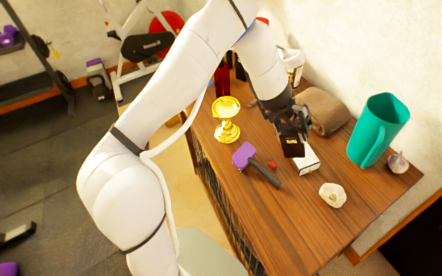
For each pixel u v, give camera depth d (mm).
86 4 1962
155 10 1964
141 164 297
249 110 873
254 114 857
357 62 750
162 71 289
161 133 1814
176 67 283
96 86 2029
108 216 248
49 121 1977
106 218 249
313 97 838
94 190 260
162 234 357
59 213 1405
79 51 2136
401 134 696
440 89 566
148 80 2309
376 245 946
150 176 286
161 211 323
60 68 2133
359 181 650
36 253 1256
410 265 1018
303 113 415
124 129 298
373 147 561
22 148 1784
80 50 2136
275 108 427
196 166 1484
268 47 355
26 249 1273
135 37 1979
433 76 570
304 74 1008
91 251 1247
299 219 589
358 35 715
